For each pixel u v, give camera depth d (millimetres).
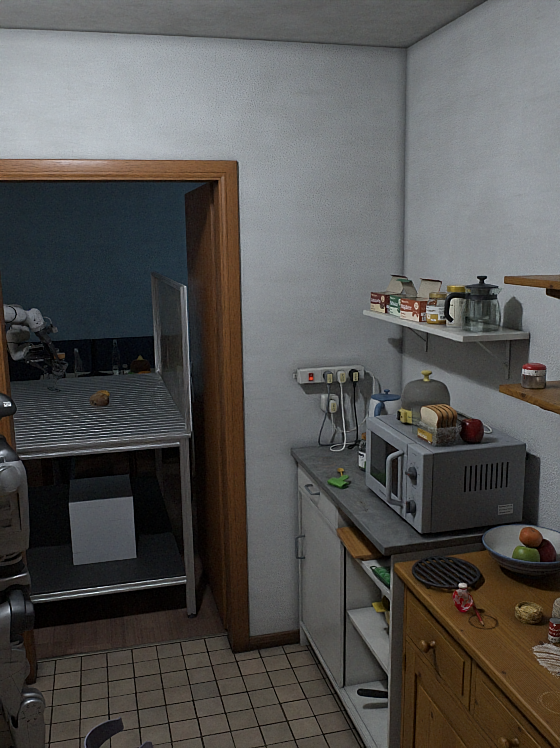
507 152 2161
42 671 2946
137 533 3763
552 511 2054
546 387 1873
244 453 2924
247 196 2735
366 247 2894
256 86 2668
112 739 2536
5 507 2066
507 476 2082
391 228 2906
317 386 2951
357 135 2799
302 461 2781
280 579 3071
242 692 2799
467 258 2438
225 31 2518
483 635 1620
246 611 3042
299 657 3029
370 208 2868
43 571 3339
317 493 2679
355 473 2624
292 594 3099
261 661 3003
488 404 2365
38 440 3063
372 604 2397
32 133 2504
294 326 2878
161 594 3584
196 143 2652
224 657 3036
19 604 2093
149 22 2394
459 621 1682
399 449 2155
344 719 2630
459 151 2442
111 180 2617
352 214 2854
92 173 2566
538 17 1964
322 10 2296
